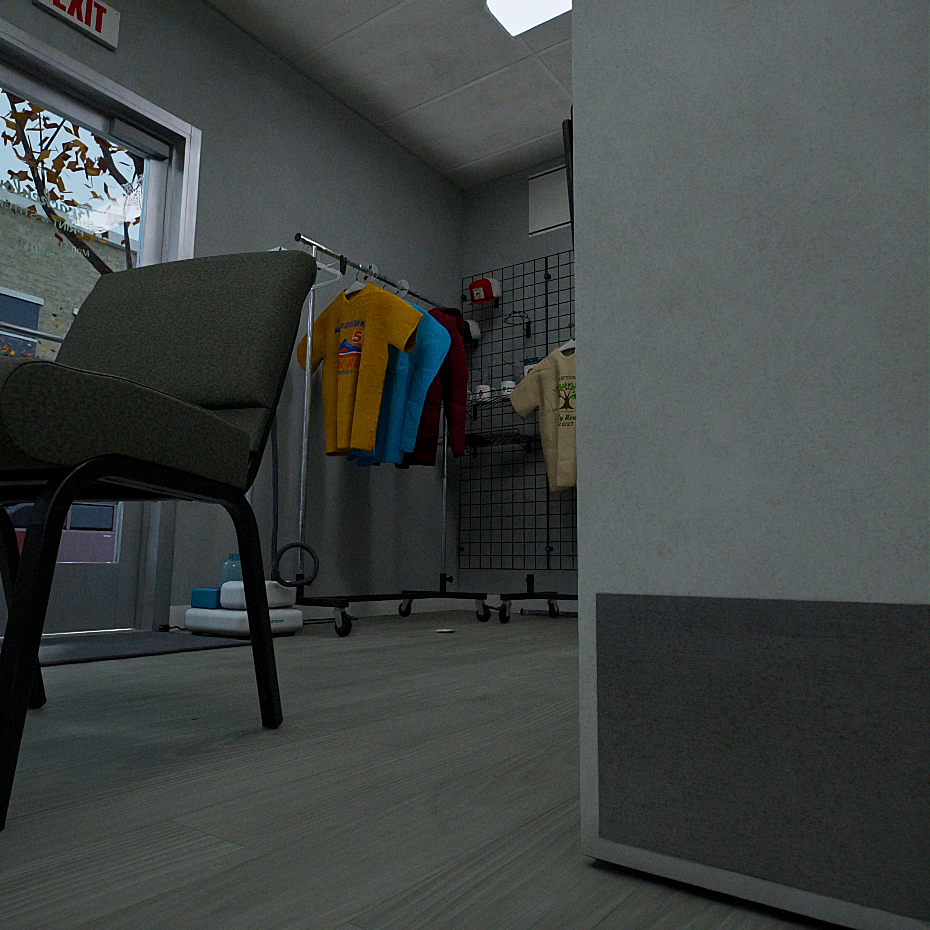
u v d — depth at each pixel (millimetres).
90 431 829
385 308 3116
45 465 802
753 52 643
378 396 3092
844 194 583
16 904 567
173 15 3076
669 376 654
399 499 4050
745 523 599
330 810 792
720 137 652
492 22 3309
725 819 580
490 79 3697
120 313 1371
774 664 572
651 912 565
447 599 4333
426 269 4413
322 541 3553
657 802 614
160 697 1443
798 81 616
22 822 745
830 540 559
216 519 3068
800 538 572
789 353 594
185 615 2682
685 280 655
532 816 780
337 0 3190
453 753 1037
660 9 704
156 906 567
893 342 550
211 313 1297
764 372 604
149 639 2464
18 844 687
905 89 565
